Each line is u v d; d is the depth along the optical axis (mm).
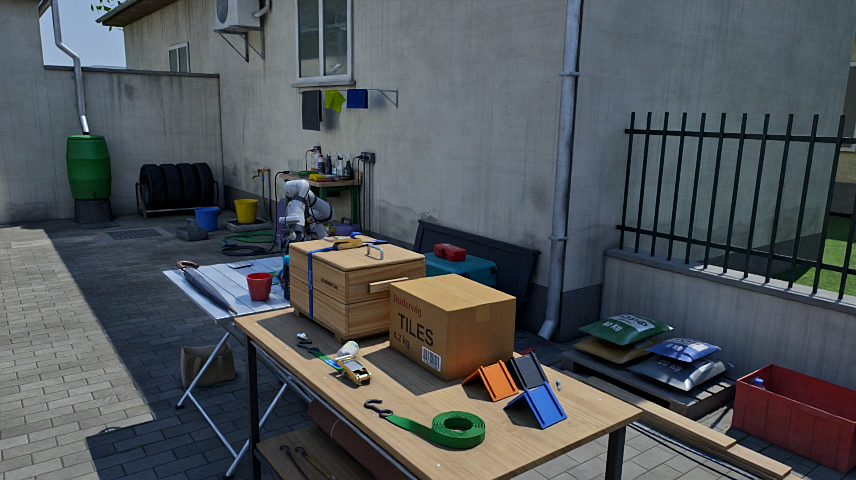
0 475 2431
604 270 4104
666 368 3139
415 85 4937
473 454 1275
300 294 2067
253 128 7881
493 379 1545
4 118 7341
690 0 4145
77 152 7465
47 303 4550
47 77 7524
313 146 6442
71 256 5983
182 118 8553
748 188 5115
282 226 6471
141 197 8312
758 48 4798
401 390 1562
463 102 4481
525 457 1268
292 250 2082
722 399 3156
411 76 4968
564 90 3594
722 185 4850
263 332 1947
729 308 3433
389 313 1917
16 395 3102
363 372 1615
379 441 1340
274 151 7408
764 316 3281
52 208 7809
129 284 5083
